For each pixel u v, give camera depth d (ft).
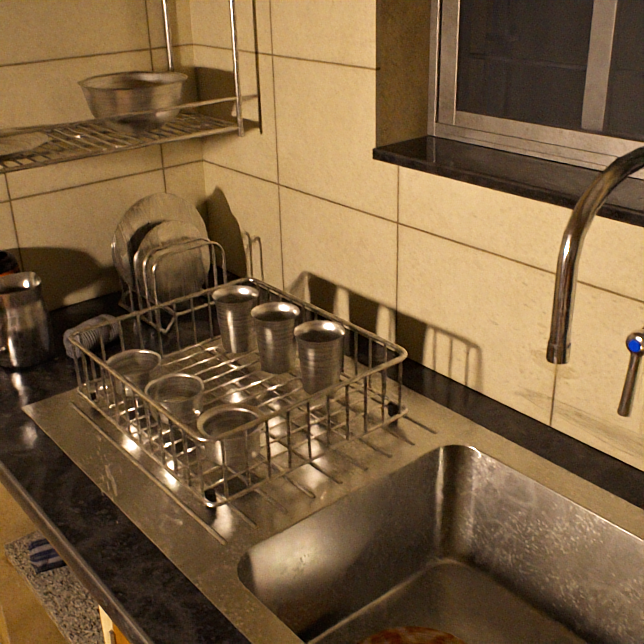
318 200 4.536
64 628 4.472
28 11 4.397
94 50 4.690
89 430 3.754
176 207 4.898
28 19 4.409
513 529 3.468
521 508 3.405
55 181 4.781
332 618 3.392
